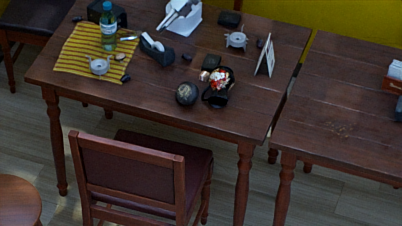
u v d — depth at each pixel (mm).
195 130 3630
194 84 3542
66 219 4211
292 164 3557
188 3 3564
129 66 3713
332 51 3751
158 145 3855
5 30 4393
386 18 4302
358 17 4355
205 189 3986
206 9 3925
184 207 3499
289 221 4185
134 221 3690
